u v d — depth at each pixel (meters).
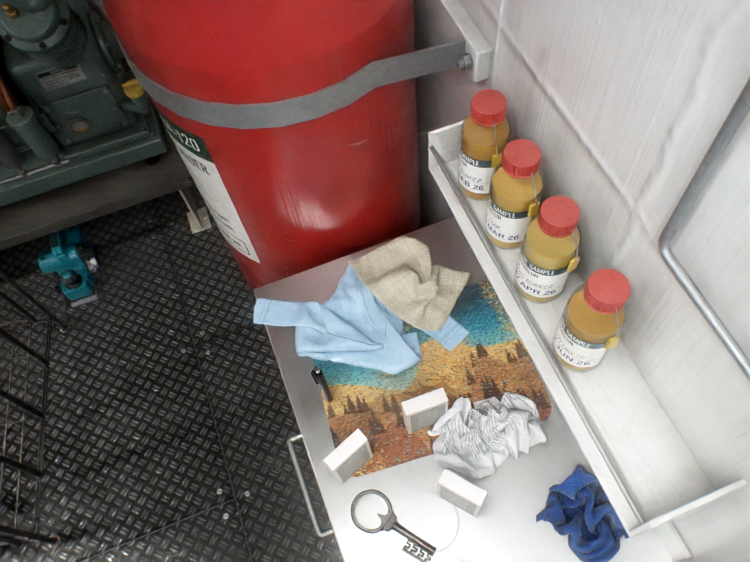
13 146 1.679
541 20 0.674
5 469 1.845
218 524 1.740
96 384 1.953
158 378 1.951
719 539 0.712
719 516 0.694
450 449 0.894
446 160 0.904
